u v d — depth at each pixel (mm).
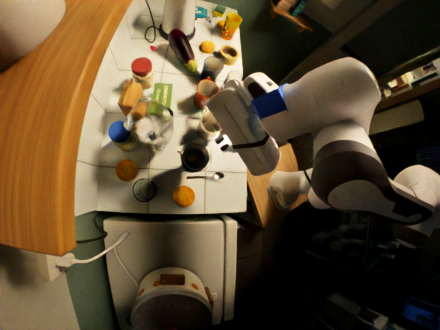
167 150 516
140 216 550
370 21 535
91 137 376
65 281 219
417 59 617
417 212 122
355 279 2014
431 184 130
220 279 515
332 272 1799
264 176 813
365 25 578
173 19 459
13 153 51
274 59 1162
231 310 513
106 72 393
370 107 146
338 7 559
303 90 180
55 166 62
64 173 67
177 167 520
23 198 52
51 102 63
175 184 512
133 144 437
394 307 1190
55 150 63
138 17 510
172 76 549
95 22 74
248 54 1135
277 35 899
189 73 572
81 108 78
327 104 163
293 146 1738
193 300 323
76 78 69
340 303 1471
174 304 301
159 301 295
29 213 53
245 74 1412
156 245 466
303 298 1583
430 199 119
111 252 414
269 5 667
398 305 1183
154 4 559
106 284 419
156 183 493
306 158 1788
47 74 62
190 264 491
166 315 284
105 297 386
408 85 1735
